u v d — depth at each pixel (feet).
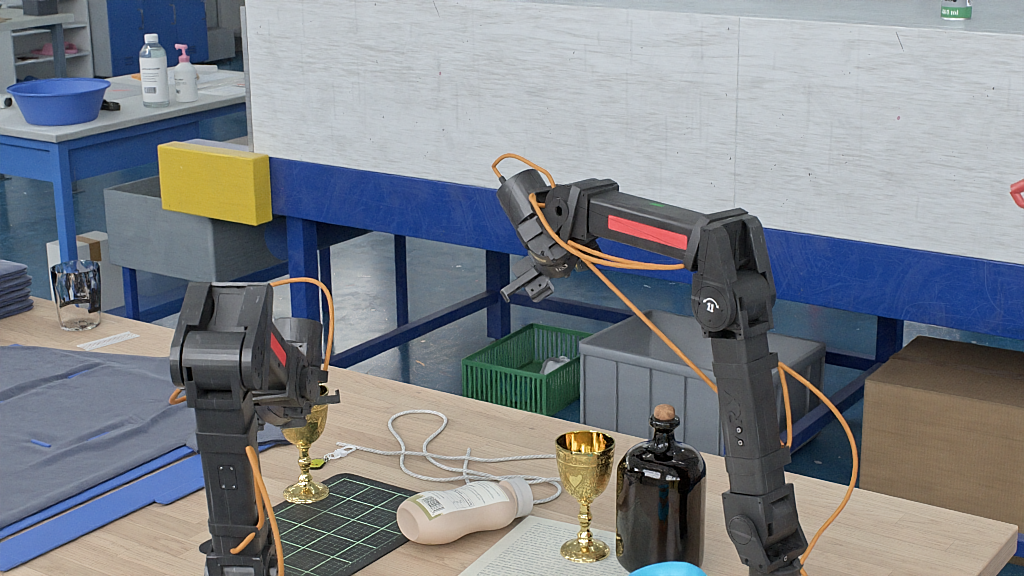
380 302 19.323
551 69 12.408
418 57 13.119
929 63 10.681
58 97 15.966
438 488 7.319
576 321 18.505
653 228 6.040
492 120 12.849
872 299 11.338
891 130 10.949
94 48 35.225
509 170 12.874
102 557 6.671
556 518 6.991
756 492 5.941
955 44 10.548
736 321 5.826
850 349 17.422
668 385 14.421
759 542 5.931
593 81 12.217
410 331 16.202
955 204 10.818
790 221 11.556
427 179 13.392
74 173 16.291
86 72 35.391
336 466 7.581
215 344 5.237
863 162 11.123
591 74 12.212
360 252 21.559
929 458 12.560
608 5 12.131
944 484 12.544
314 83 13.834
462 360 15.859
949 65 10.606
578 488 6.477
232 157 14.301
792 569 5.988
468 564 6.570
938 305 11.066
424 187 13.420
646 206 6.115
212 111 17.649
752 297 5.854
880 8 11.751
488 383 15.765
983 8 11.684
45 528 6.897
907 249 11.097
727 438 5.988
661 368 14.366
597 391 14.923
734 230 5.904
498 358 16.464
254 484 5.403
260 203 14.345
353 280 20.257
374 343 15.753
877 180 11.096
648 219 6.044
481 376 16.215
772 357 5.941
